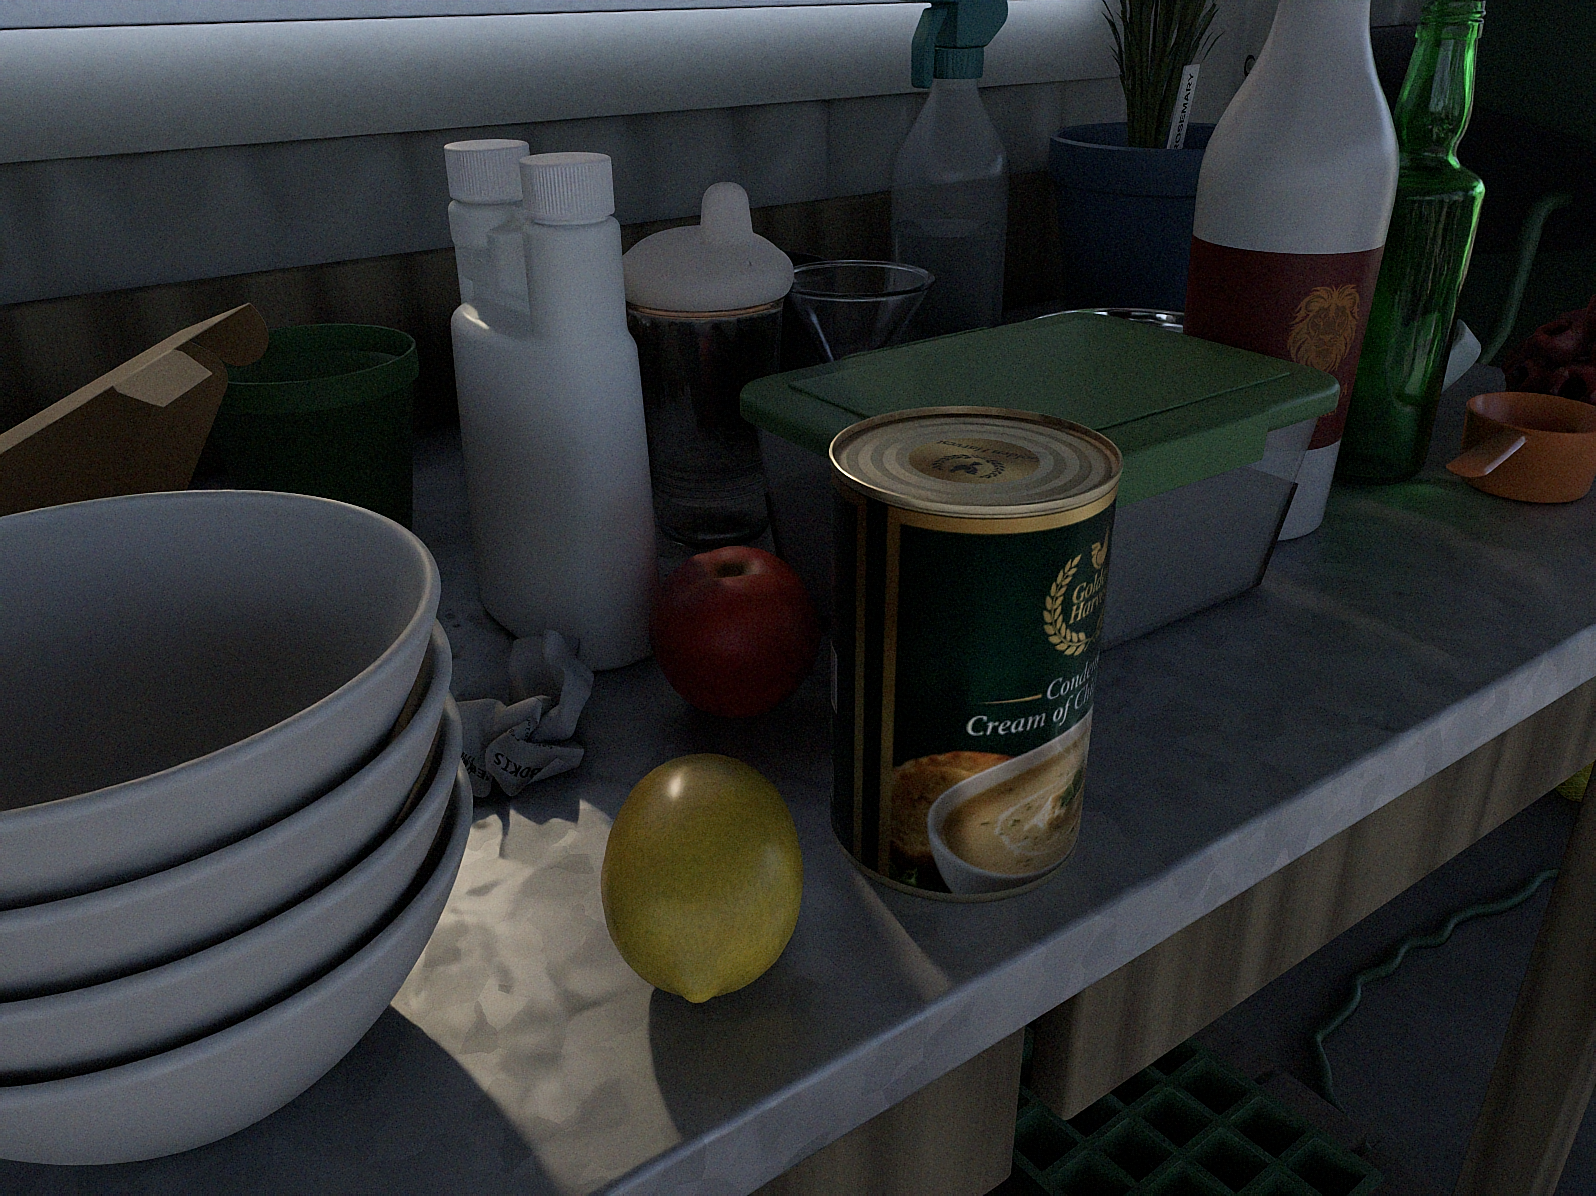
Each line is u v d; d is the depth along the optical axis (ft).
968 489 1.073
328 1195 0.923
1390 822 1.730
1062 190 2.774
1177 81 2.722
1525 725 1.897
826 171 2.934
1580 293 3.495
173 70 2.075
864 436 1.195
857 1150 1.217
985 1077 1.309
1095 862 1.258
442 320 2.402
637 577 1.568
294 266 2.348
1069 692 1.136
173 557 1.086
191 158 2.169
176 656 1.073
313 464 1.812
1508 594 1.781
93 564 1.069
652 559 1.584
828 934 1.168
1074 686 1.138
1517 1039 2.927
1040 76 3.161
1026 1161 3.302
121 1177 0.939
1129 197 2.628
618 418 1.474
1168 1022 1.552
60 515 1.058
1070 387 1.607
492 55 2.364
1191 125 2.968
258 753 0.736
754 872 1.027
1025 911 1.194
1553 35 3.380
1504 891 5.583
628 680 1.587
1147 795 1.358
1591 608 1.741
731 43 2.638
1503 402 2.199
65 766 1.008
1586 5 3.299
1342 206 1.702
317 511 1.067
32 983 0.740
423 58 2.294
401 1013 1.084
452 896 1.220
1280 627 1.699
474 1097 1.002
